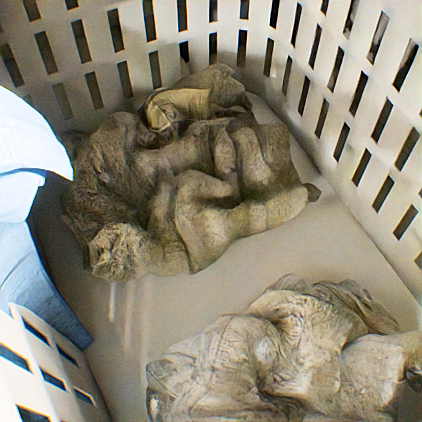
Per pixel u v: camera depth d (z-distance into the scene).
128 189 0.496
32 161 0.220
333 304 0.437
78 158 0.497
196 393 0.350
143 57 0.558
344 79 0.505
